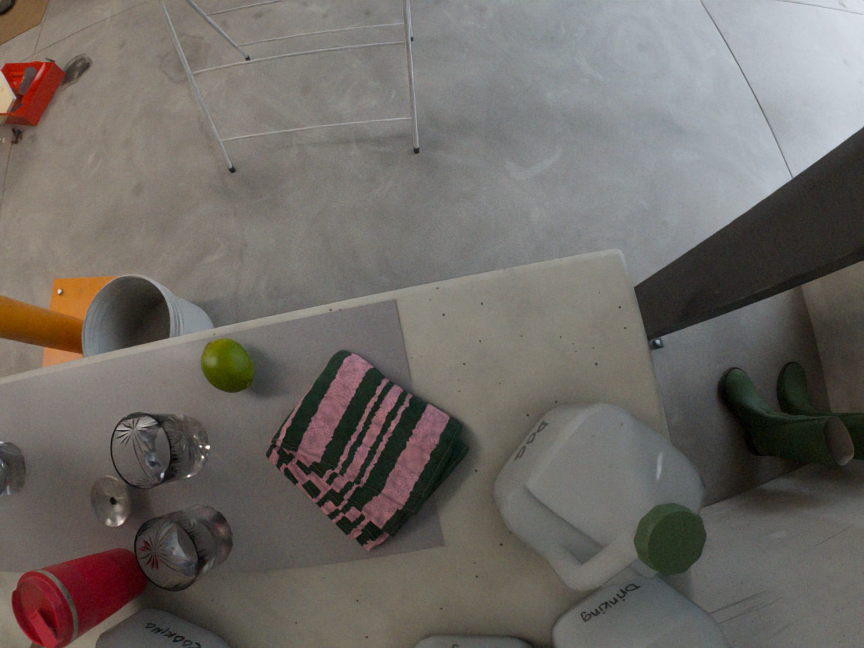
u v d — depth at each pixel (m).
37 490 0.504
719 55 1.480
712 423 1.226
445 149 1.397
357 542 0.496
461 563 0.491
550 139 1.401
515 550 0.493
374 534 0.479
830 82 1.471
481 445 0.516
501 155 1.391
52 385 0.533
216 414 0.525
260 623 0.477
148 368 0.537
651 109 1.424
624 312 0.543
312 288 1.319
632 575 0.372
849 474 0.966
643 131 1.407
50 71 1.443
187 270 1.338
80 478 0.509
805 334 1.269
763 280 0.554
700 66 1.466
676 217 1.347
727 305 0.661
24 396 0.530
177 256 1.347
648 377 0.527
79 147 1.445
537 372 0.531
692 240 1.333
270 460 0.502
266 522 0.500
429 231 1.346
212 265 1.339
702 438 1.219
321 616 0.479
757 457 1.201
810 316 1.276
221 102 1.455
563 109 1.423
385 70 1.461
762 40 1.504
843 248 0.399
